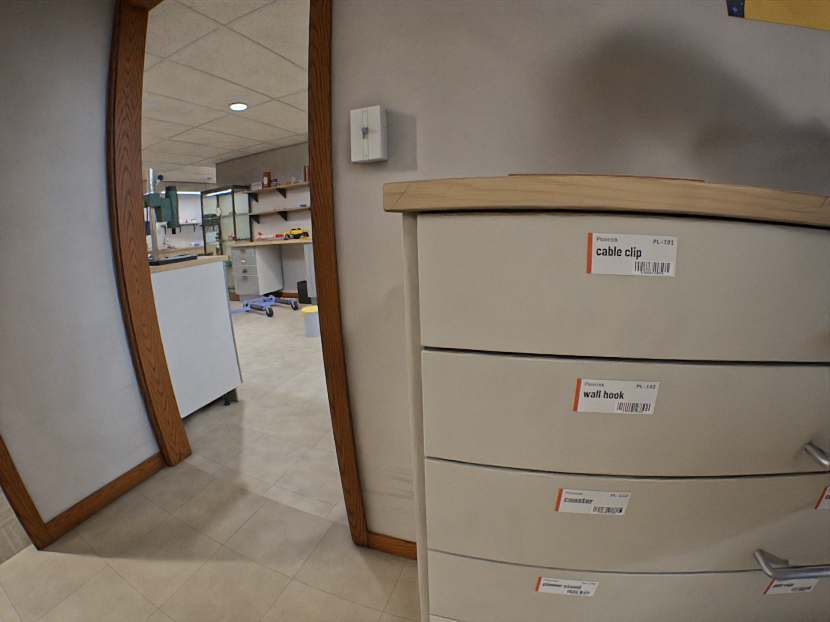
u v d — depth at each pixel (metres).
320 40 0.686
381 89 0.686
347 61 0.692
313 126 0.739
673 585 0.273
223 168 5.180
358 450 0.916
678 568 0.267
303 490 1.269
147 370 1.232
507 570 0.330
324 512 1.156
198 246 6.259
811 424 0.202
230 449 1.506
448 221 0.270
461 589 0.358
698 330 0.226
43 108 0.750
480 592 0.351
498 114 0.629
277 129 3.849
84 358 0.997
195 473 1.301
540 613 0.333
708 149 0.516
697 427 0.239
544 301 0.261
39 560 0.682
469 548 0.338
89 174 0.968
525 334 0.271
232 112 3.026
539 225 0.250
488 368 0.286
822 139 0.422
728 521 0.242
